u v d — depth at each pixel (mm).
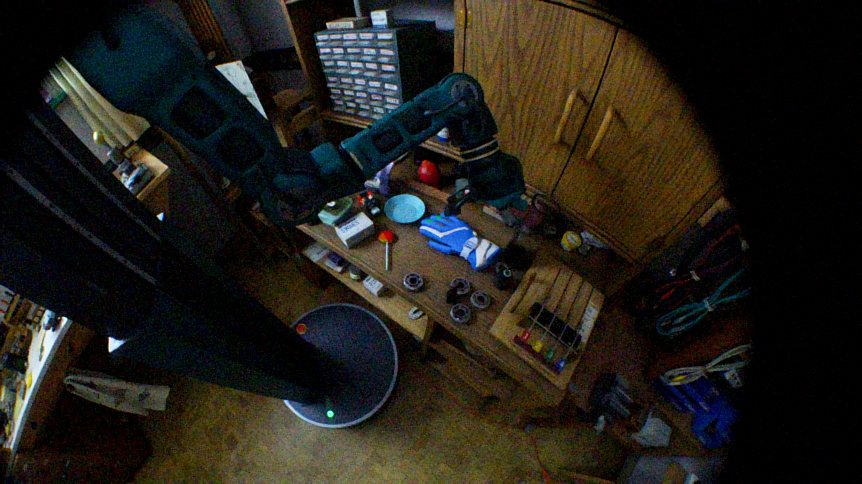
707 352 257
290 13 430
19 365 517
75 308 204
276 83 1119
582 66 216
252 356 536
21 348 546
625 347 500
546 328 486
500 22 242
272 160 251
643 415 739
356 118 696
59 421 777
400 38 405
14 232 103
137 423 1354
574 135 326
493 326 557
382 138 297
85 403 1040
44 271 148
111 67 94
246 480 1147
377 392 985
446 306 615
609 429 447
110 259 233
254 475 1153
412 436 1122
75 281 180
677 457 529
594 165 338
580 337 472
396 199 751
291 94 786
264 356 598
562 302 544
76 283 183
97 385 775
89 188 207
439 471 1039
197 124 189
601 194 367
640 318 436
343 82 621
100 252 217
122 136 724
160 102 146
